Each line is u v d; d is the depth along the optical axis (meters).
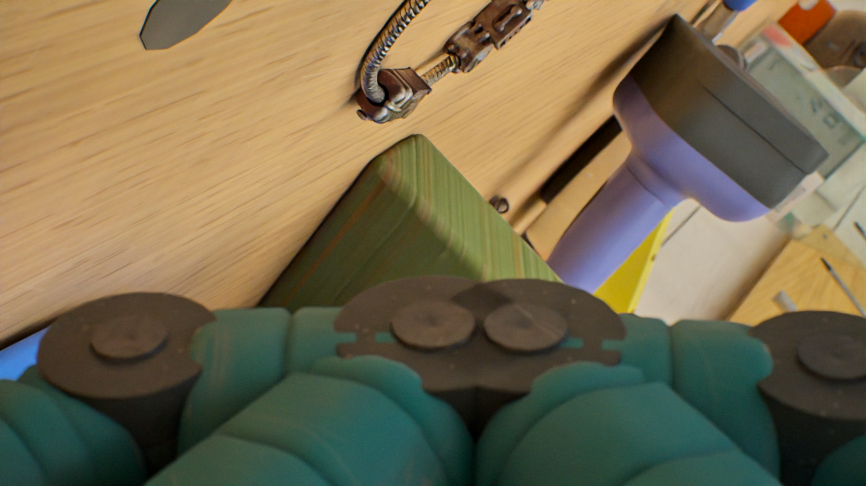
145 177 0.200
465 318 0.115
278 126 0.233
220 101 0.198
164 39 0.161
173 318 0.117
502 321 0.115
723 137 0.507
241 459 0.099
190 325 0.116
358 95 0.254
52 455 0.105
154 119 0.182
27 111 0.148
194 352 0.113
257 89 0.207
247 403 0.110
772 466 0.108
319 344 0.113
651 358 0.111
